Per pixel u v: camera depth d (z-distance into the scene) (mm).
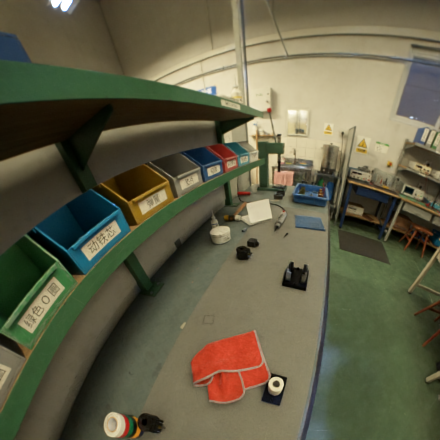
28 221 166
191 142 490
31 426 233
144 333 506
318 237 719
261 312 512
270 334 473
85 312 390
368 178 1602
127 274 510
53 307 166
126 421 306
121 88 90
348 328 1383
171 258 703
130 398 402
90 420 366
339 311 1476
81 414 373
